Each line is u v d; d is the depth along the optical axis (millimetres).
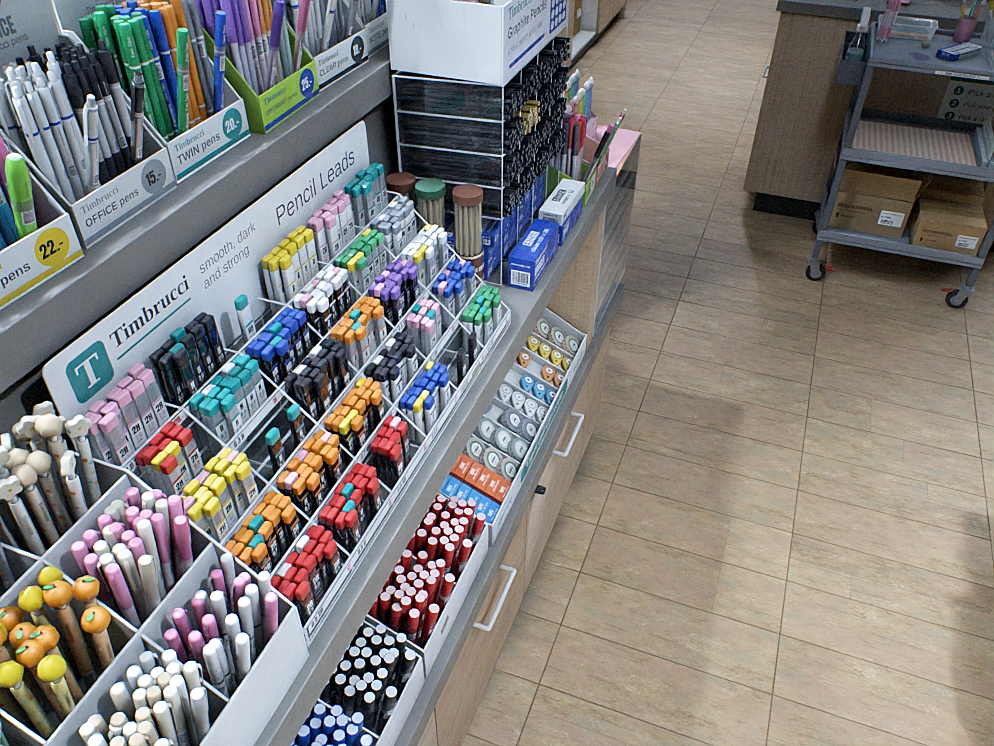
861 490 2359
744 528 2246
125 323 787
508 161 1230
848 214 3102
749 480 2386
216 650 676
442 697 1422
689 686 1883
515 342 1250
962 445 2506
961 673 1913
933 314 3048
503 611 1754
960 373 2778
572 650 1952
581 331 1906
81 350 743
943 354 2859
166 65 864
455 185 1295
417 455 1044
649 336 2928
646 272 3259
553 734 1792
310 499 890
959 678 1903
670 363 2809
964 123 3051
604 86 4852
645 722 1815
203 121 896
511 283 1342
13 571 693
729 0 6297
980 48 2731
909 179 2913
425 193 1211
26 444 693
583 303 1856
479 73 1139
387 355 1034
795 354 2853
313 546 844
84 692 723
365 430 986
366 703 1113
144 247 804
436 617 1236
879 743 1782
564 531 2233
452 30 1116
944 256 2969
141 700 627
